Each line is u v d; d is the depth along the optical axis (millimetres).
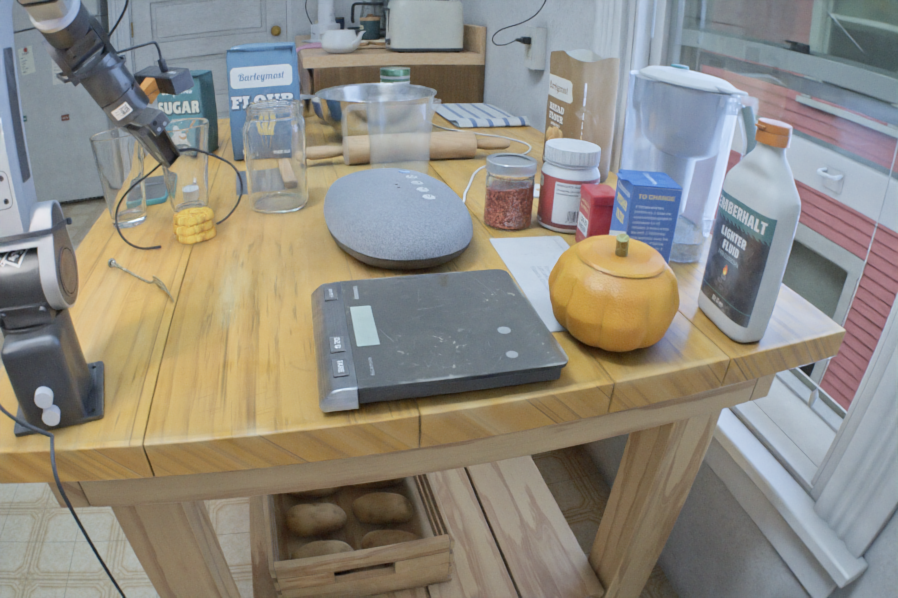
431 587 924
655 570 1152
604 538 921
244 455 450
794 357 586
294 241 779
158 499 514
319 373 490
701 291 631
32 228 380
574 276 539
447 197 755
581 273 536
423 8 1839
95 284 657
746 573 873
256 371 517
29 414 405
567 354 555
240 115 1092
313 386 502
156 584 629
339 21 2756
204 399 477
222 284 665
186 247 758
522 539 1022
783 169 500
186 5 2823
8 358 379
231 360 531
